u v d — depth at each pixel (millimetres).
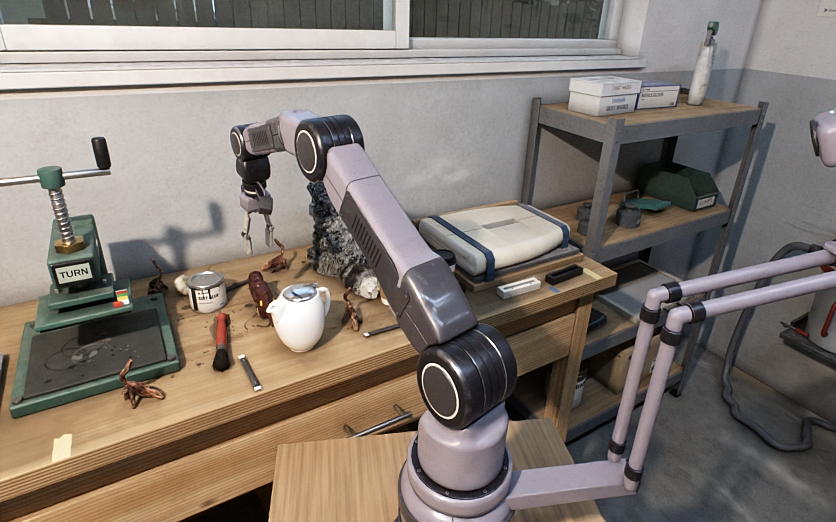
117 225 1180
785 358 2400
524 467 951
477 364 572
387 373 1131
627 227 1790
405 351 1063
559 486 667
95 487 862
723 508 1858
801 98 2153
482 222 1431
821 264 633
